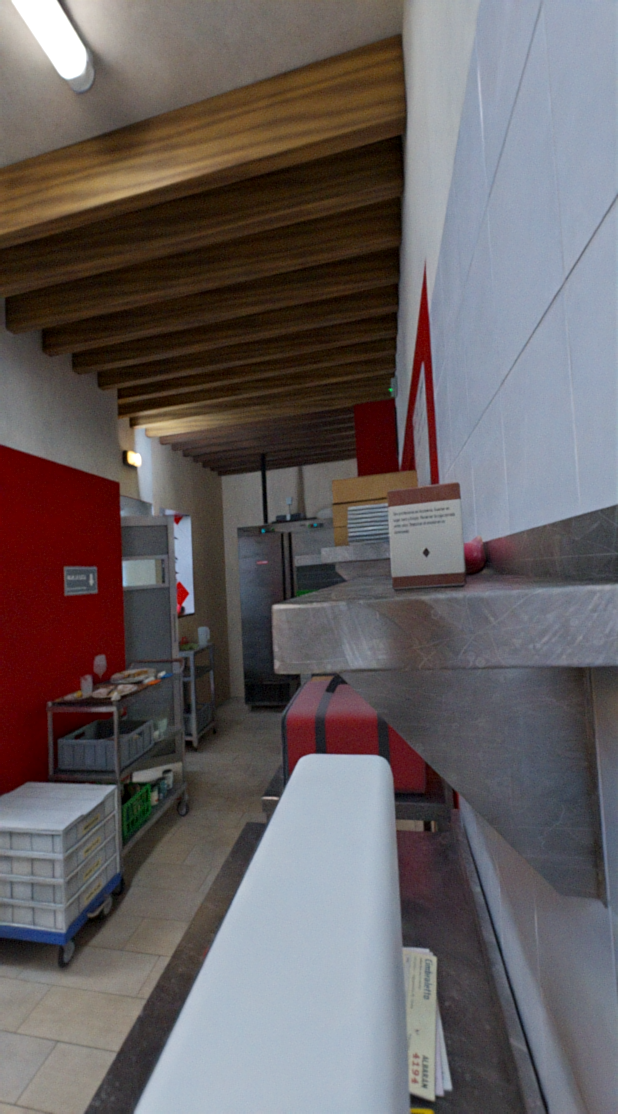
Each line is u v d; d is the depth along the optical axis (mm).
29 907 1957
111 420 3435
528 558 432
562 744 347
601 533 283
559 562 354
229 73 1564
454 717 365
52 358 2846
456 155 720
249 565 5493
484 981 703
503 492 551
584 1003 383
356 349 3127
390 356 3365
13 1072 1548
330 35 1475
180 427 4336
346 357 3142
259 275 2205
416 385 1712
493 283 543
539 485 422
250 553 5495
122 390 3542
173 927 2149
